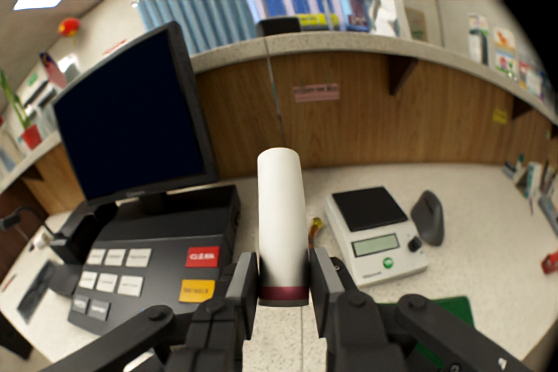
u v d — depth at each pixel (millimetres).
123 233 438
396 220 269
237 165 567
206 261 321
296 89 391
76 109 308
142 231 421
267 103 430
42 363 955
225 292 74
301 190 99
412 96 305
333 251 328
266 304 85
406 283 233
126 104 291
